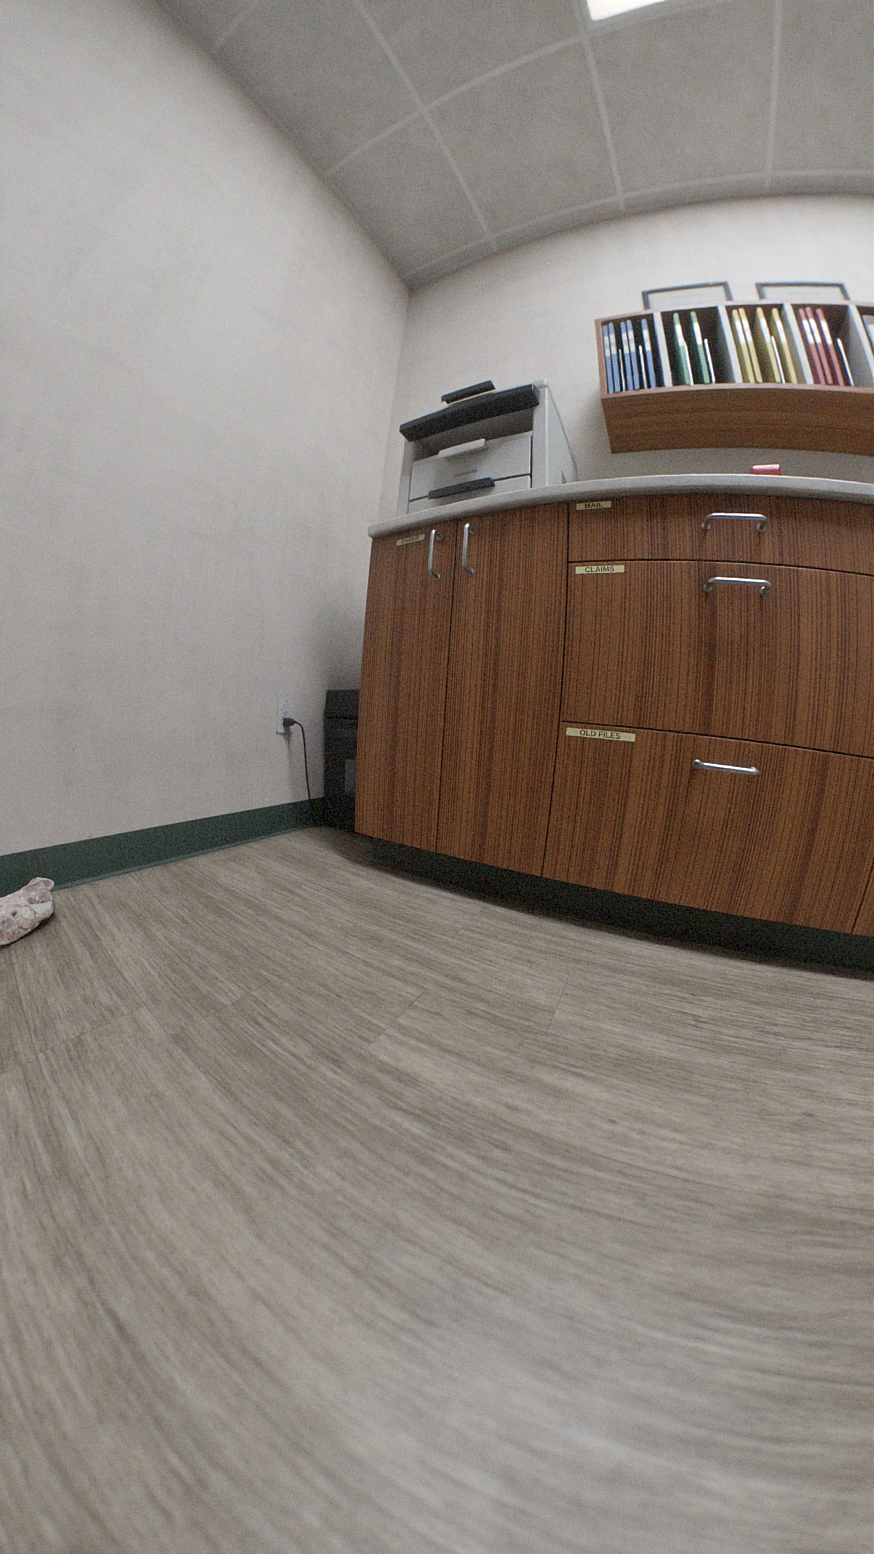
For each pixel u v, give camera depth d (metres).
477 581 0.737
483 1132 0.299
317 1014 0.452
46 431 0.409
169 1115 0.260
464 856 0.827
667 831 0.620
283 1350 0.102
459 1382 0.094
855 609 0.410
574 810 0.700
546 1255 0.179
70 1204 0.145
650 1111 0.309
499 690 0.745
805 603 0.453
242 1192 0.209
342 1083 0.347
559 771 0.706
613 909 0.755
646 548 0.571
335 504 1.179
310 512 1.095
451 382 1.142
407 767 0.873
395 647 0.853
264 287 0.637
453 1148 0.281
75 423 0.450
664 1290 0.137
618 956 0.627
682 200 0.487
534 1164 0.263
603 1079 0.361
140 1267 0.125
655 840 0.631
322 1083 0.343
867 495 0.346
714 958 0.599
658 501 0.543
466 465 0.750
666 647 0.584
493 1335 0.124
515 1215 0.215
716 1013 0.453
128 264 0.341
